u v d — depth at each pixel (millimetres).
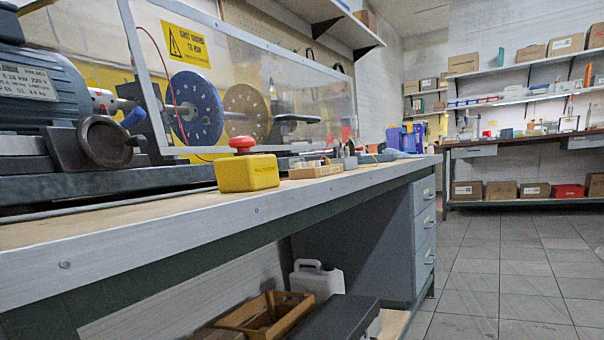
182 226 335
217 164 501
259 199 441
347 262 1593
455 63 3908
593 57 3646
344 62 2284
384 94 5076
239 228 410
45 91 430
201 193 565
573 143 3379
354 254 1563
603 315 1694
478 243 3096
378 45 2380
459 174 4552
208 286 1332
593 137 3305
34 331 267
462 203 4151
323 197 602
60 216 393
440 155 1744
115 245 277
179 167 538
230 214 394
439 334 1656
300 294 1437
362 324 1179
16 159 373
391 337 1331
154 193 680
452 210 4747
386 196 1408
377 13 4616
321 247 1620
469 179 4526
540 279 2188
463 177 4546
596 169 3964
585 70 3704
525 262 2513
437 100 5905
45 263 236
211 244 431
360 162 1304
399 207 1403
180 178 541
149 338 1113
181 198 501
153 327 1124
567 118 3901
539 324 1664
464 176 4536
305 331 1130
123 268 284
